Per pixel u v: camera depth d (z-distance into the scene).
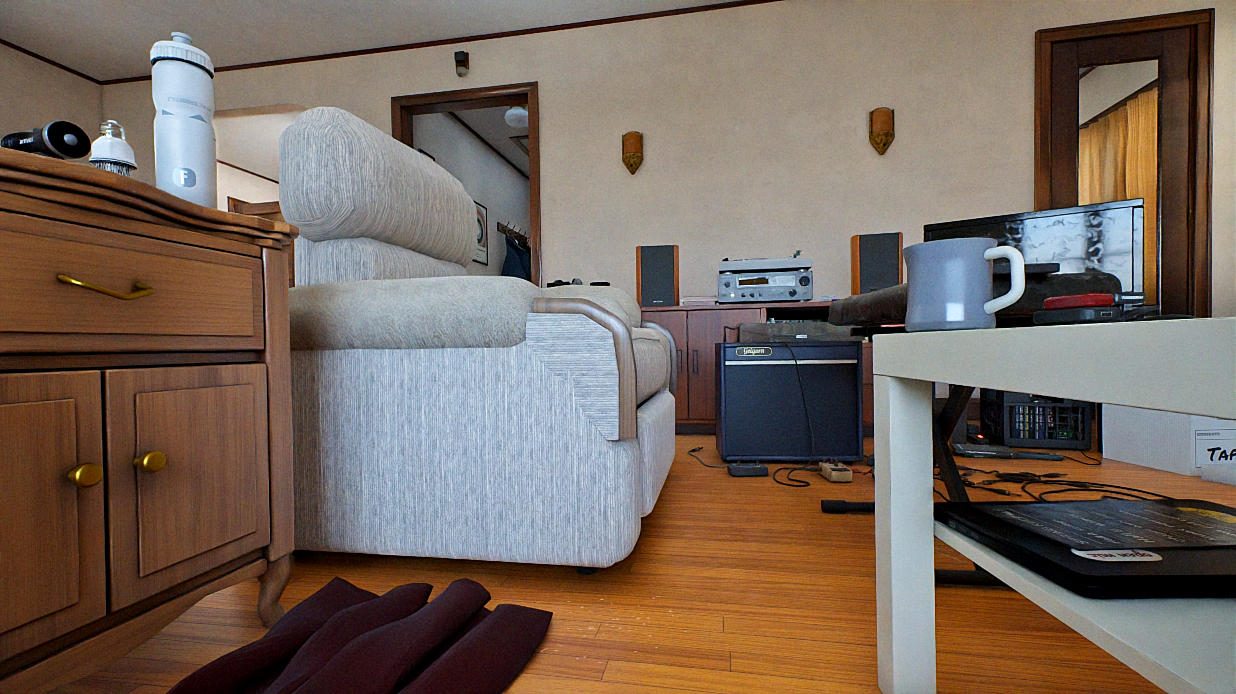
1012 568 0.540
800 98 3.302
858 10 3.234
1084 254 2.379
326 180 1.244
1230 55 2.903
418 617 0.821
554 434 1.038
